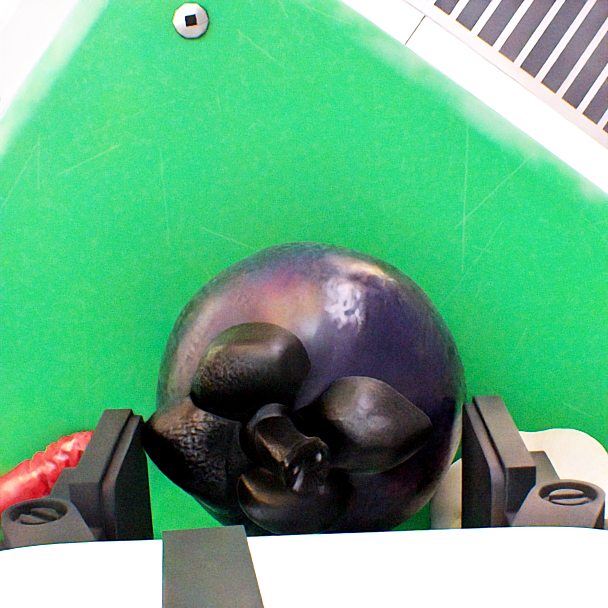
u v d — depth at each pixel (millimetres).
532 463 186
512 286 264
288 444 196
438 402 217
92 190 256
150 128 255
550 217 263
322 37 254
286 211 259
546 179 262
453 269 263
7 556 149
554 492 181
